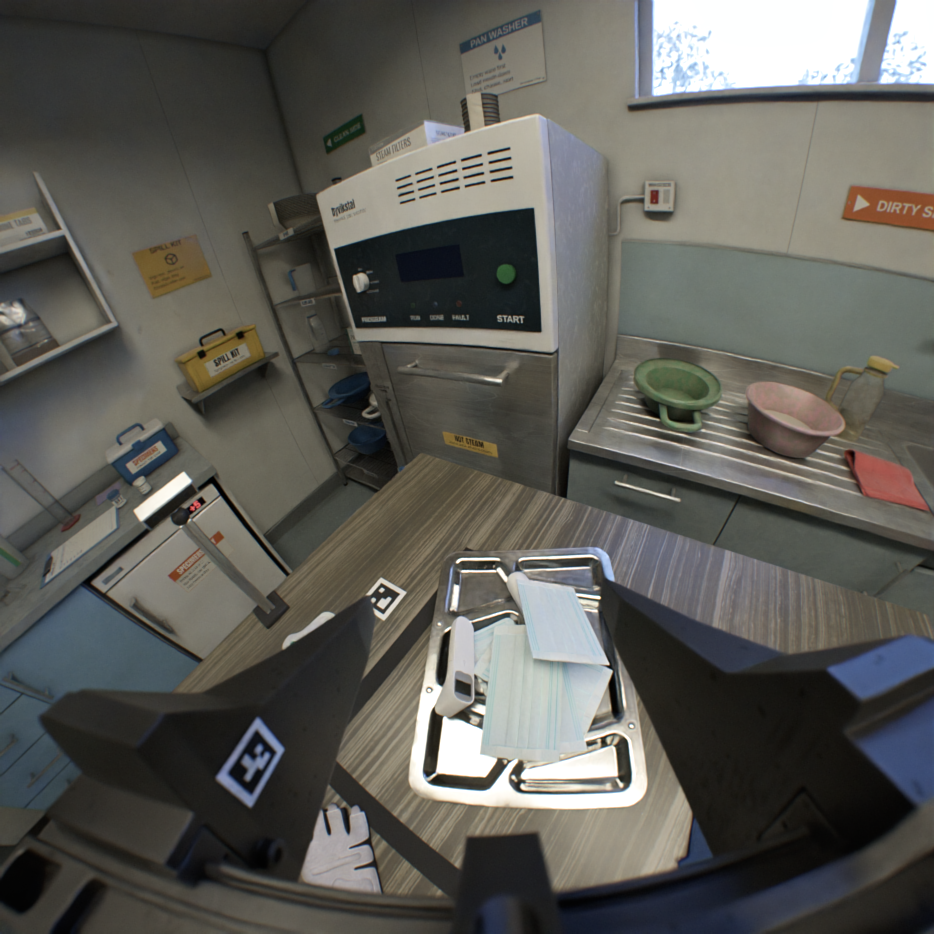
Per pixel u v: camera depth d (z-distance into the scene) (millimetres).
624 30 505
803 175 519
